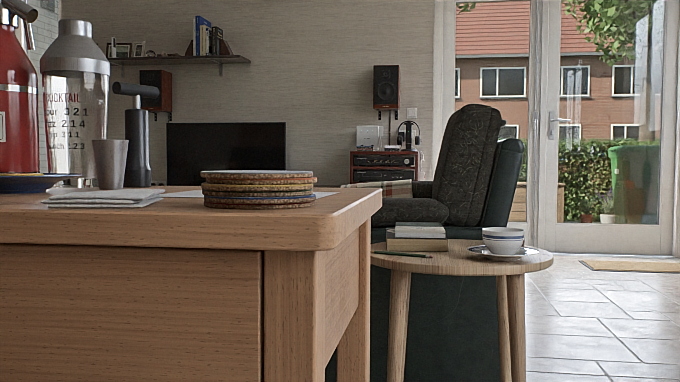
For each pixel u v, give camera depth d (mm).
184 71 5065
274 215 439
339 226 460
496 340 1809
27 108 842
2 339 493
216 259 462
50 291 484
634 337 2593
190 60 4852
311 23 4884
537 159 4883
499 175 1835
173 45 5069
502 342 1610
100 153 763
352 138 4877
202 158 4878
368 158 4488
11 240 471
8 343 492
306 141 4935
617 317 2923
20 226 469
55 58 799
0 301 491
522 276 1339
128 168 835
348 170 4893
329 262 574
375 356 1865
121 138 5178
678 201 4681
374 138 4742
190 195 642
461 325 1821
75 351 483
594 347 2452
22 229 469
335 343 615
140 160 839
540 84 4853
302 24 4896
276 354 458
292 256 453
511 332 1346
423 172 4617
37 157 866
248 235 441
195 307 466
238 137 4824
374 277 1853
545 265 1349
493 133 1839
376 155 4854
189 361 469
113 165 767
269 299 457
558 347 2450
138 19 5106
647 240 4785
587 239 4853
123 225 456
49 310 485
